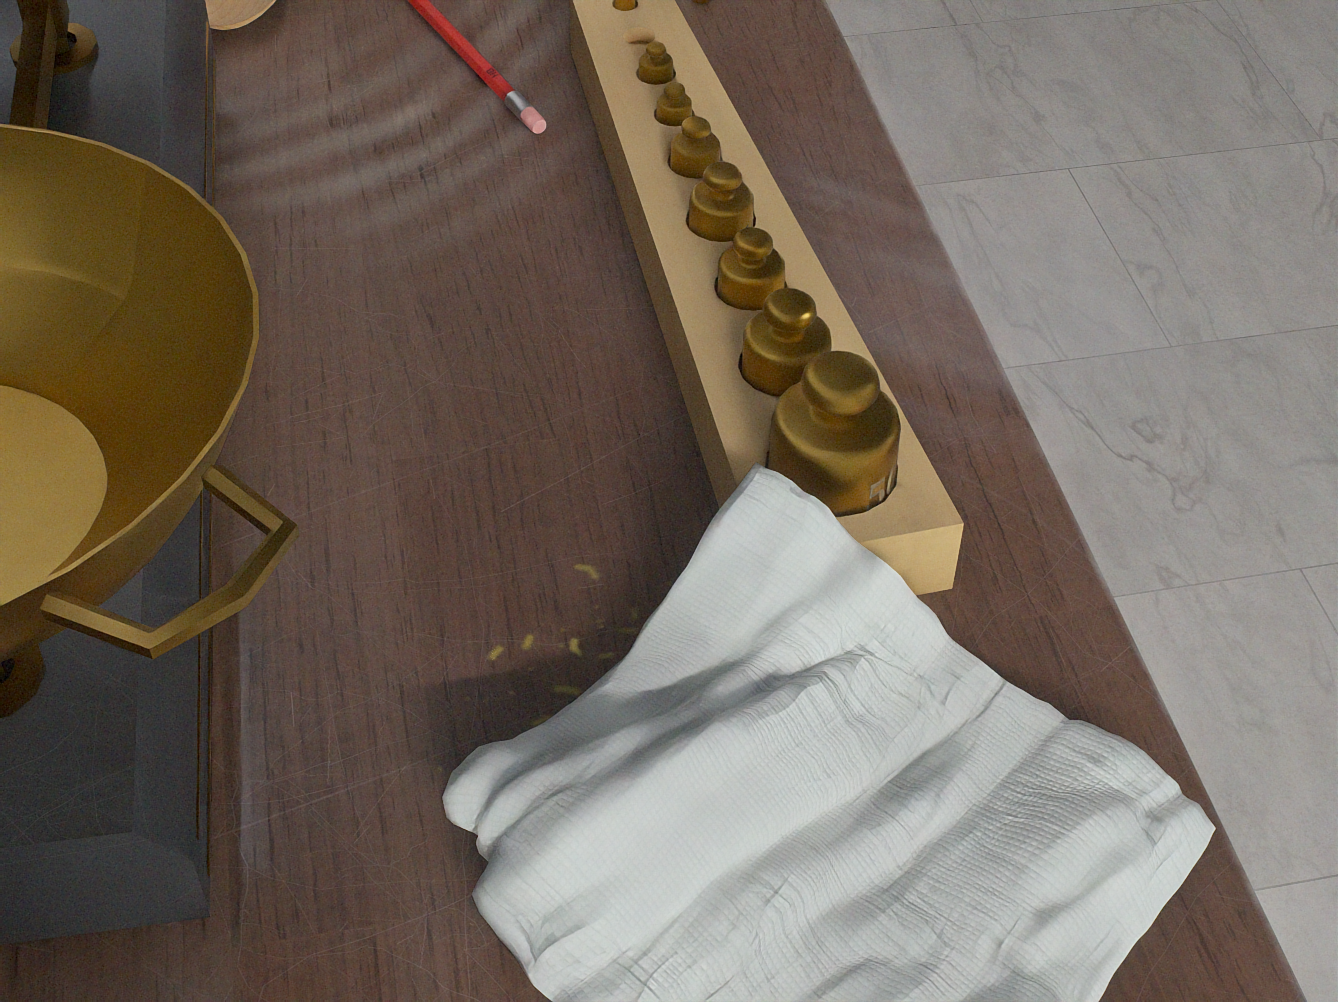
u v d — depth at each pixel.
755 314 0.638
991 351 0.673
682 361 0.644
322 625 0.579
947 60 2.426
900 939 0.495
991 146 2.295
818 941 0.494
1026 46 2.451
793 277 0.652
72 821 0.462
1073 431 1.947
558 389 0.655
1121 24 2.491
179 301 0.463
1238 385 1.999
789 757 0.516
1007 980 0.490
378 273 0.698
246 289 0.431
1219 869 0.522
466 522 0.610
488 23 0.818
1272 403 1.980
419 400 0.650
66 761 0.474
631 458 0.632
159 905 0.484
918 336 0.677
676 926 0.483
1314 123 2.339
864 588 0.550
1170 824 0.517
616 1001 0.471
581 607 0.586
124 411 0.459
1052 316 2.074
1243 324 2.069
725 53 0.804
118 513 0.435
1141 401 1.980
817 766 0.521
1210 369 2.016
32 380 0.473
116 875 0.472
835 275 0.701
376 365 0.663
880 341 0.675
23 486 0.452
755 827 0.500
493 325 0.678
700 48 0.752
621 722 0.531
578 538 0.606
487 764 0.504
